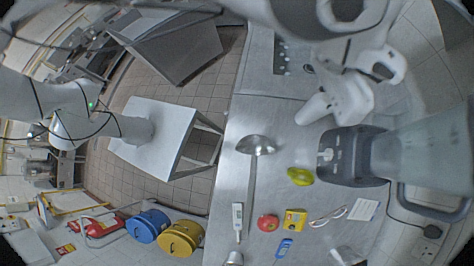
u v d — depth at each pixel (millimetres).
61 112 192
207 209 1188
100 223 718
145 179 1333
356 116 160
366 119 410
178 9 107
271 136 437
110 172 1403
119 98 1713
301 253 301
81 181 1420
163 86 1639
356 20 53
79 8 869
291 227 311
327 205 351
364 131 230
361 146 239
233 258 285
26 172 537
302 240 321
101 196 1318
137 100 619
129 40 746
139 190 1302
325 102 265
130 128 436
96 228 630
